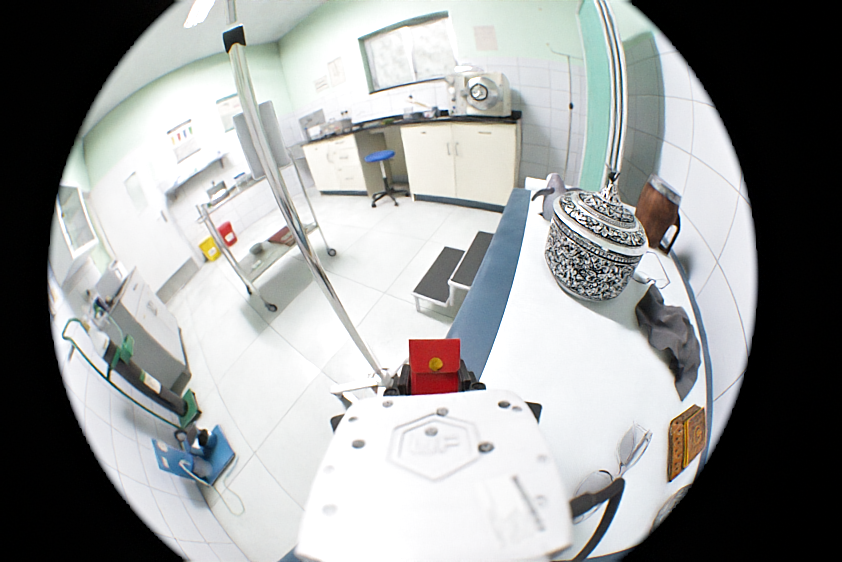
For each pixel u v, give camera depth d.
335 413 0.830
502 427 0.073
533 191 0.571
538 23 0.682
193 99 1.274
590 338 0.222
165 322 1.044
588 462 0.114
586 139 0.750
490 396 0.099
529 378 0.213
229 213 2.530
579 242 0.225
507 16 0.774
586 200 0.227
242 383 0.965
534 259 0.356
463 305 0.327
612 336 0.211
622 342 0.198
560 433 0.154
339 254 1.745
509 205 0.533
